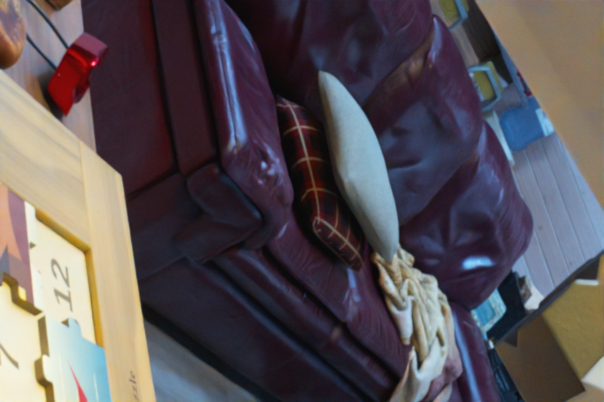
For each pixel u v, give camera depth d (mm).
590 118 77
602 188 80
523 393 122
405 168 3349
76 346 662
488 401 3874
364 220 2609
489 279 4172
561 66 77
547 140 6455
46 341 631
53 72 892
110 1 2478
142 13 2409
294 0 2624
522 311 5267
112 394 684
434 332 3391
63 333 652
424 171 3411
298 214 2582
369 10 2778
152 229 2219
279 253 2461
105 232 770
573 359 111
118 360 711
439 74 3189
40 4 916
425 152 3360
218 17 2290
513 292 5377
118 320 735
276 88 2827
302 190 2555
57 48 919
